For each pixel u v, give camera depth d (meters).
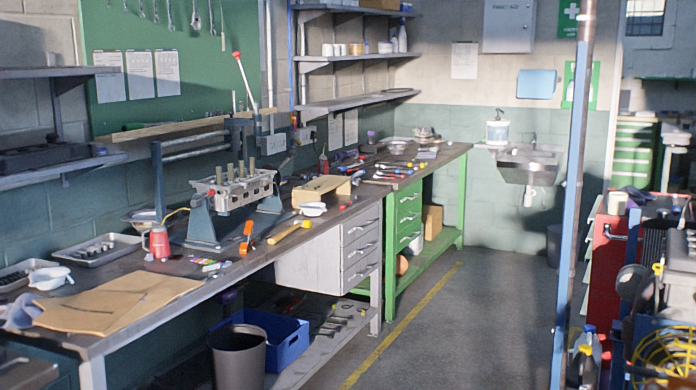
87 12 2.422
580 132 2.082
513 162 4.717
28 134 2.282
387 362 3.440
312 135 4.049
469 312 4.071
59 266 2.329
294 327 3.226
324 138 4.330
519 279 4.632
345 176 3.577
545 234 5.089
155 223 2.655
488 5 4.754
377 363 3.430
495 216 5.239
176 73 2.897
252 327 2.799
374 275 3.675
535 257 5.103
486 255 5.155
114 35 2.552
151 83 2.761
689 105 7.161
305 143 4.011
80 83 2.283
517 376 3.292
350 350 3.575
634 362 2.051
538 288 4.462
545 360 3.456
